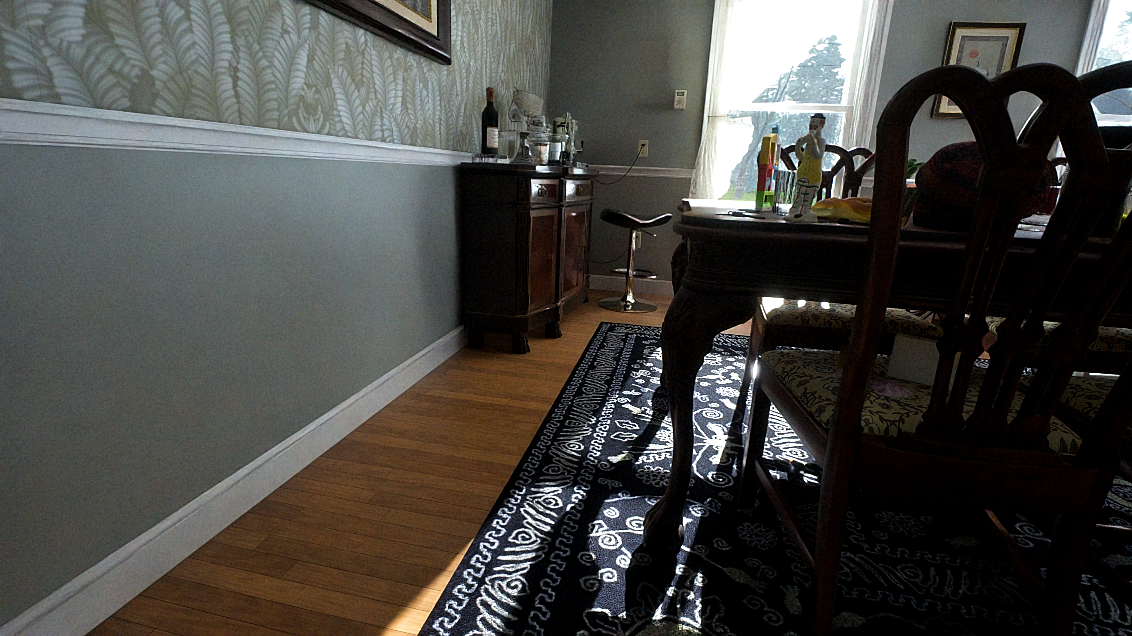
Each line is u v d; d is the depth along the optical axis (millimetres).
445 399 2011
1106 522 1402
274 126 1296
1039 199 949
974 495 844
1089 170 638
